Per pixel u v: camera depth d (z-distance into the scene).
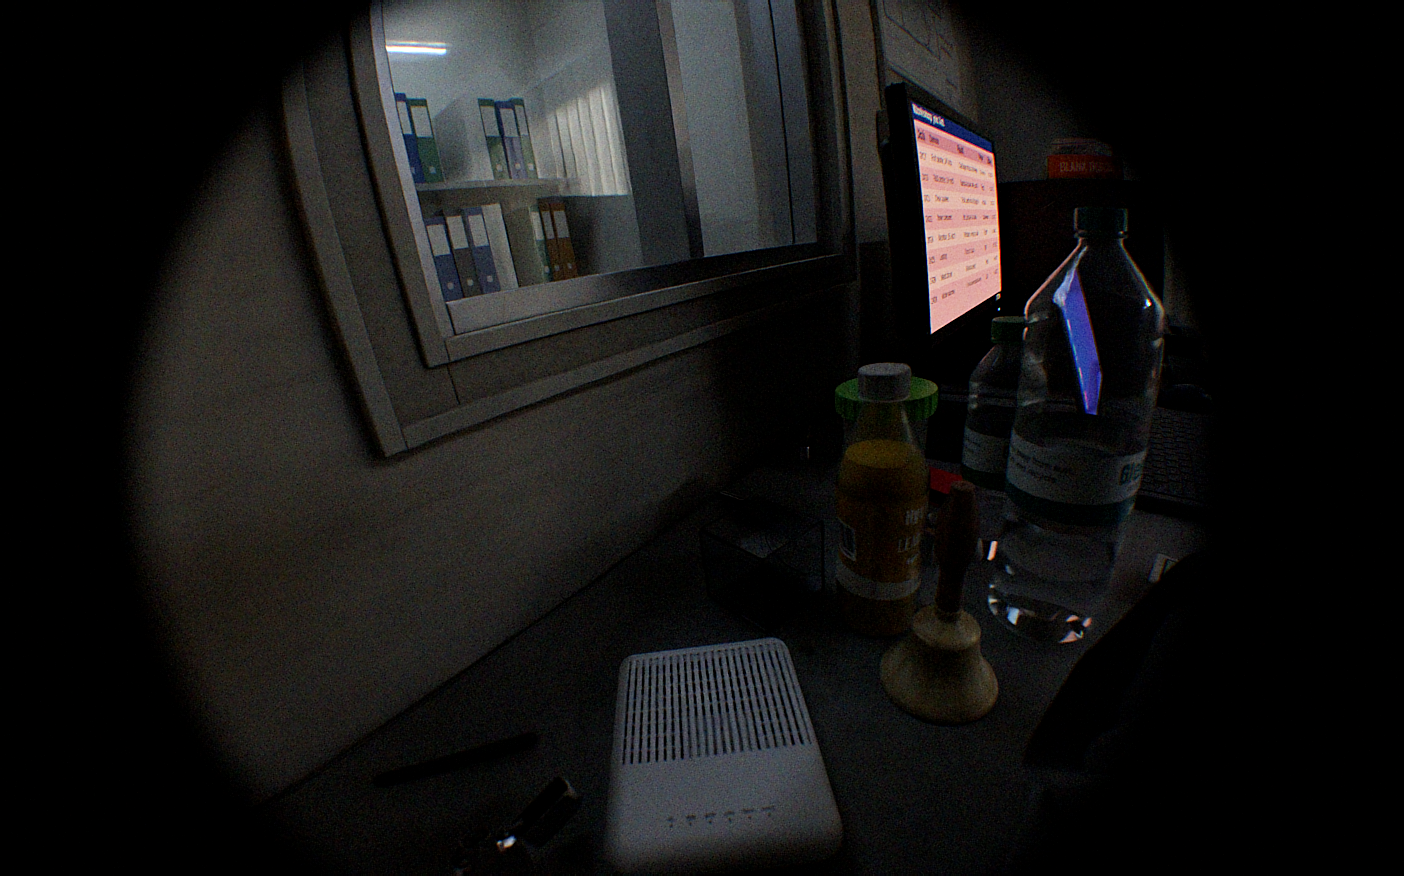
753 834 0.232
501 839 0.238
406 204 0.368
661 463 0.620
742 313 0.677
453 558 0.432
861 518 0.341
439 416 0.381
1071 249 0.710
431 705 0.379
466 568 0.443
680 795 0.258
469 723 0.358
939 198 0.506
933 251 0.501
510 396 0.424
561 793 0.270
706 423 0.677
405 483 0.389
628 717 0.313
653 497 0.619
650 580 0.497
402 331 0.357
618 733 0.305
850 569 0.368
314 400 0.329
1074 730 0.187
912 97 0.430
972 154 0.600
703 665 0.345
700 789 0.259
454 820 0.284
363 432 0.359
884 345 1.150
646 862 0.229
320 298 0.320
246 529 0.307
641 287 0.572
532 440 0.473
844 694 0.336
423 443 0.375
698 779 0.265
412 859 0.260
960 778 0.262
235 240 0.273
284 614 0.332
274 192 0.284
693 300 0.596
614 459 0.558
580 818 0.280
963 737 0.287
